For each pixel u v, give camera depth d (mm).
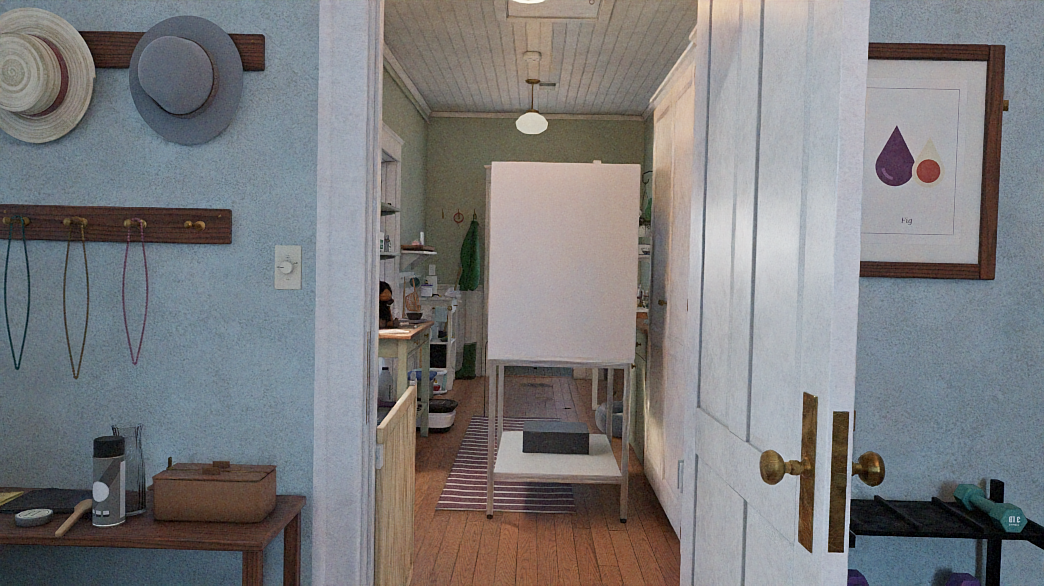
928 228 2004
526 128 6850
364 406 2063
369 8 2025
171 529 1758
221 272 2058
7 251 2011
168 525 1784
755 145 1533
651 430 4194
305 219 2048
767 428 1434
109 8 2038
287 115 2039
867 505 1939
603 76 6707
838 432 1179
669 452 3636
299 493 2075
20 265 2068
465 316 8551
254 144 2044
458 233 8519
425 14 5123
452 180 8499
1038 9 1991
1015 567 2045
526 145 8470
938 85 1990
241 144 2044
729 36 1722
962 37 1998
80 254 2063
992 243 1991
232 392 2069
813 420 1221
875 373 2034
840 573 1188
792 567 1313
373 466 2118
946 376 2030
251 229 2052
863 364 2033
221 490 1804
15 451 2086
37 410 2081
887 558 2051
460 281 8256
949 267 1995
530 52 5961
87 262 2064
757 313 1501
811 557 1225
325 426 2049
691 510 1951
